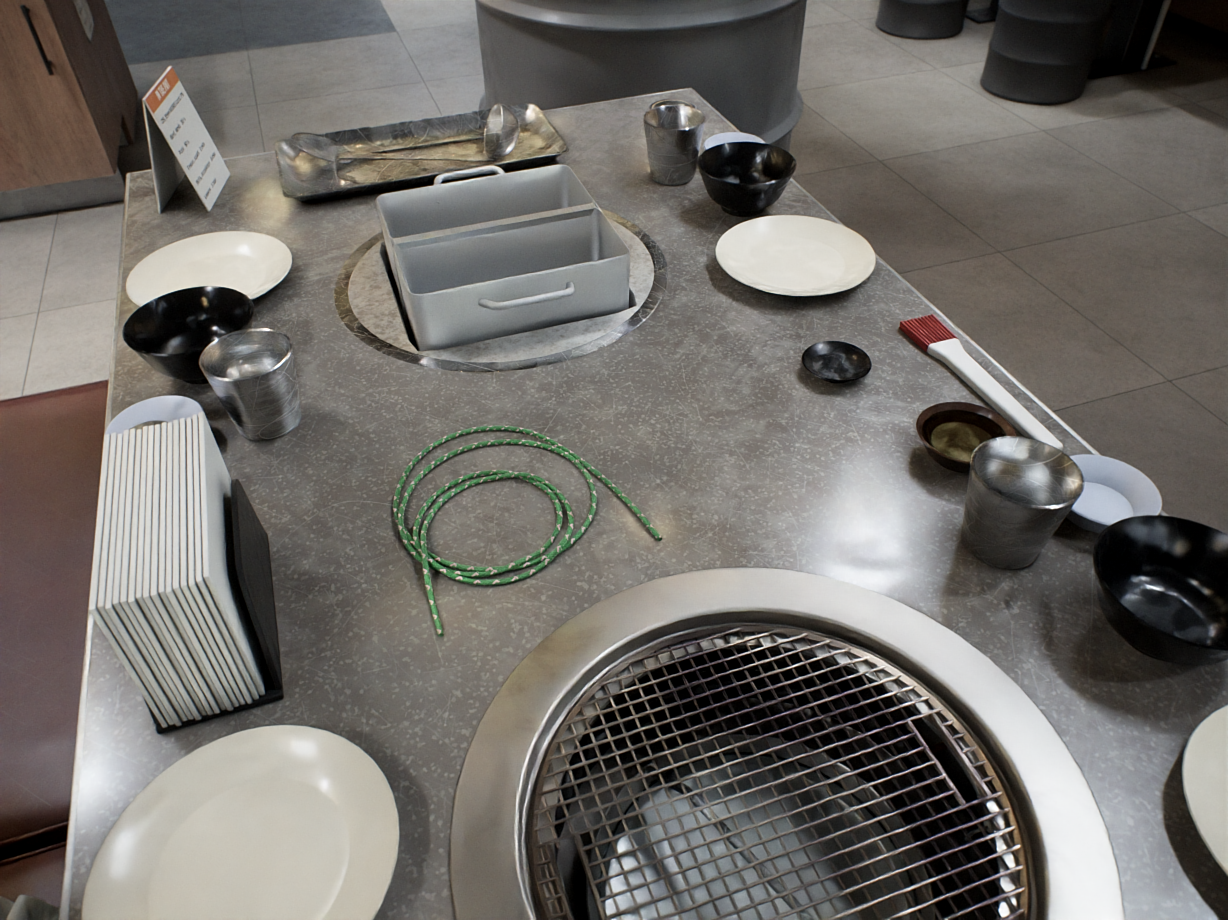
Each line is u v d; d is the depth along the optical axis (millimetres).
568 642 647
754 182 1135
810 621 664
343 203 1148
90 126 2585
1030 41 3075
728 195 1065
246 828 548
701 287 990
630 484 768
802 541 717
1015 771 571
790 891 530
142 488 592
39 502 1191
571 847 681
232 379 759
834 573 693
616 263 926
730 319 944
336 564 709
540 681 624
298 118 3227
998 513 653
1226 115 3083
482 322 919
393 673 635
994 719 596
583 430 820
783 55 1632
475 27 3903
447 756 588
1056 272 2390
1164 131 3003
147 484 594
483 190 1068
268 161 1241
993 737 588
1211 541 645
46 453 1257
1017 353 2137
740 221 1095
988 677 620
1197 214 2597
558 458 793
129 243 1084
